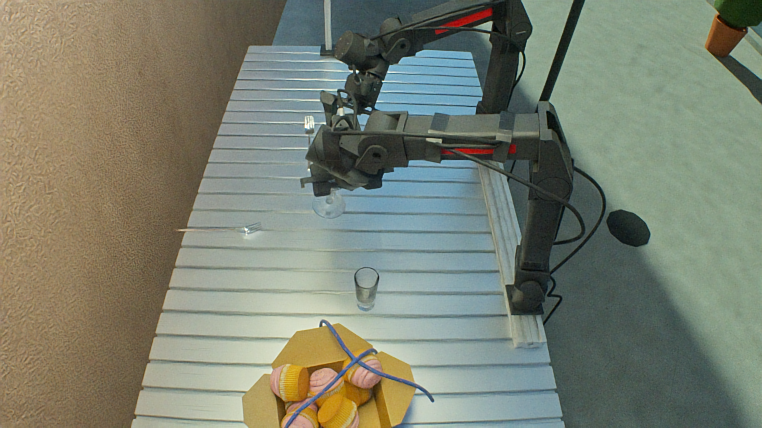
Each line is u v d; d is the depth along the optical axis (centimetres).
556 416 80.5
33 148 82.2
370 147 64.1
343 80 144.3
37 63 81.3
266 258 99.4
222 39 200.5
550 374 85.8
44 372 85.2
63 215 93.3
